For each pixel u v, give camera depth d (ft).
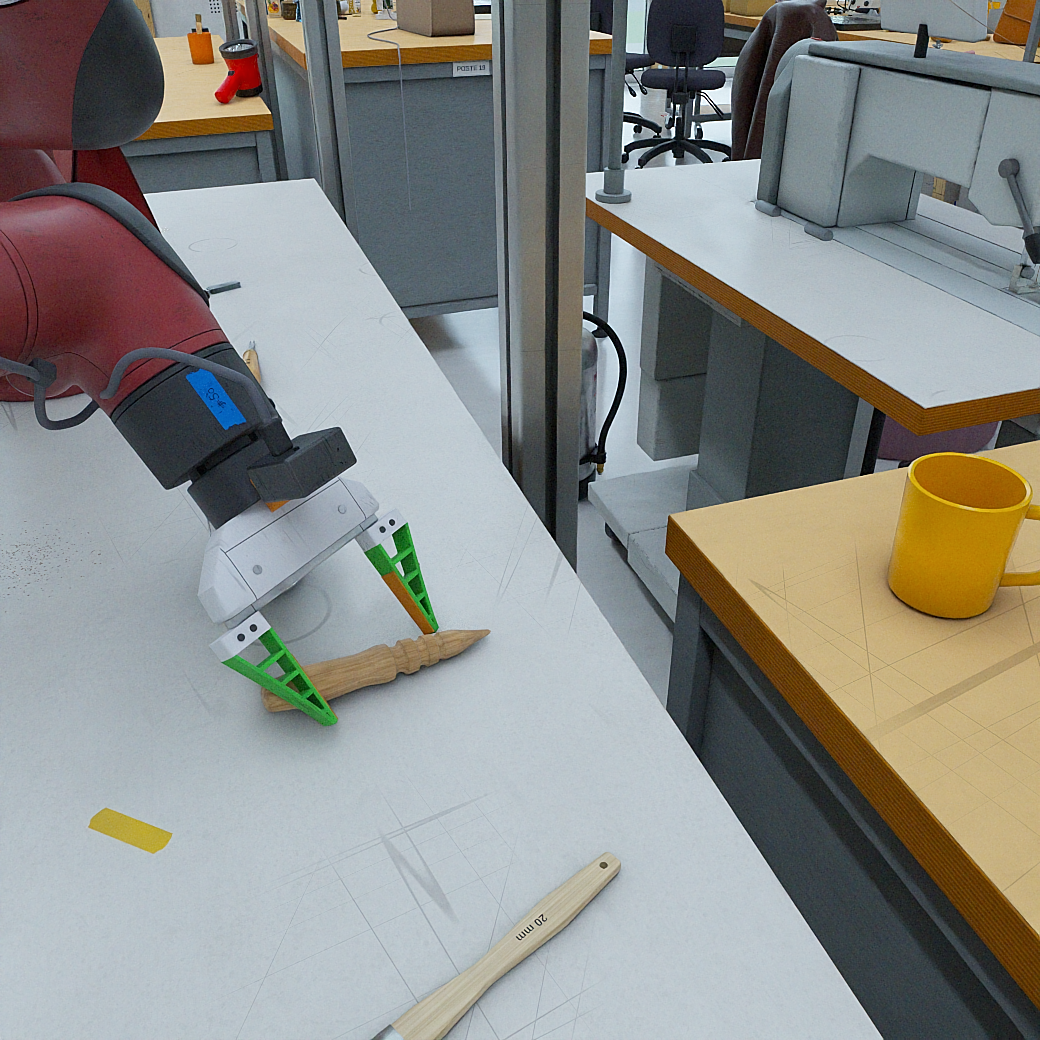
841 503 2.550
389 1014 1.362
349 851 1.606
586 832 1.637
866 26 13.979
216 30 22.018
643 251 4.593
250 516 1.781
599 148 9.169
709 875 1.560
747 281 3.918
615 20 4.591
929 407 2.905
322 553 1.895
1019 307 3.650
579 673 1.984
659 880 1.553
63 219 1.582
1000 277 3.959
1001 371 3.129
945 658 2.012
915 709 1.883
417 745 1.814
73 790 1.721
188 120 7.787
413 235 9.012
